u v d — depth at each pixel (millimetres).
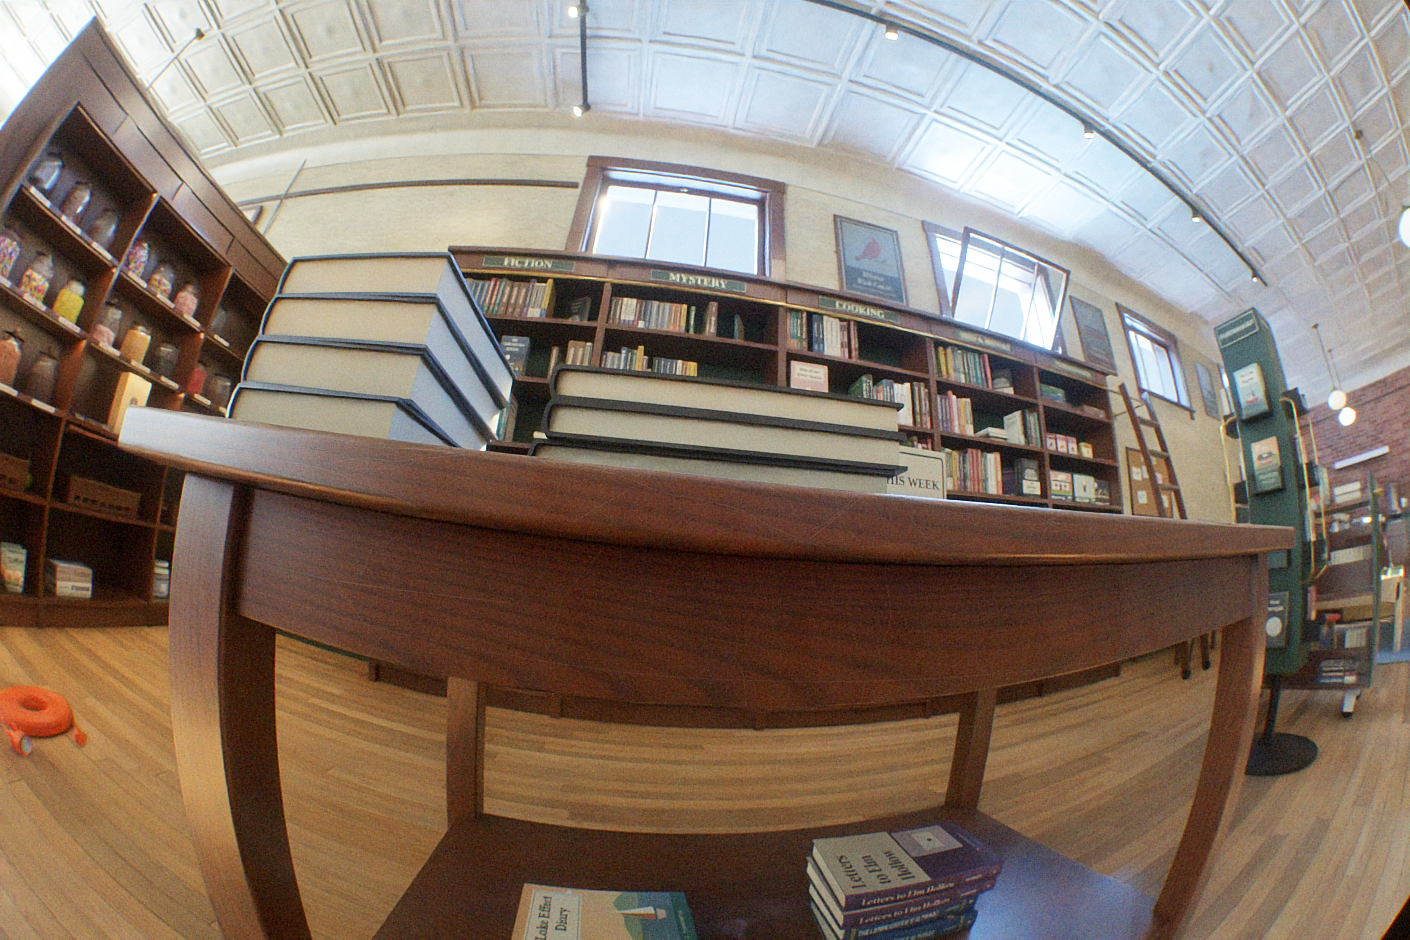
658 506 192
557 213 2751
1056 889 381
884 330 2606
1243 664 277
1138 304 3399
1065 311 3167
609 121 2803
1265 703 857
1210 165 1656
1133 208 2455
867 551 198
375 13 1703
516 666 214
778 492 199
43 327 654
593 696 215
